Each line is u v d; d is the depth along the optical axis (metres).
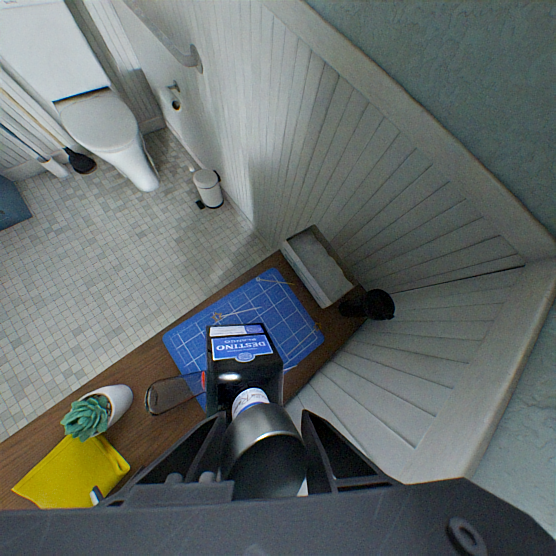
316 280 0.486
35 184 1.228
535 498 0.107
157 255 1.253
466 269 0.359
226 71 0.556
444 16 0.200
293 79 0.402
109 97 0.993
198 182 1.165
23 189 1.203
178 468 0.068
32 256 1.107
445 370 0.229
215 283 1.274
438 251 0.384
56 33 0.796
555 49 0.163
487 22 0.182
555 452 0.116
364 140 0.366
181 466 0.070
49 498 0.302
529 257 0.263
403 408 0.225
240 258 1.355
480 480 0.130
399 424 0.211
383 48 0.258
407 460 0.165
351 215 0.526
